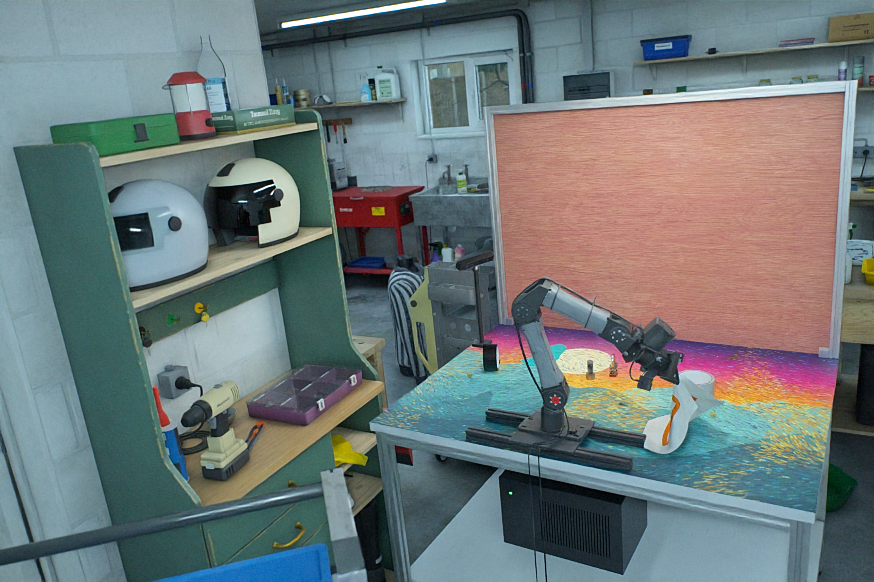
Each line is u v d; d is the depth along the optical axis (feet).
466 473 11.412
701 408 6.664
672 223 8.314
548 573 7.864
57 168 5.448
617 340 6.038
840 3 15.553
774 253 7.838
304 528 6.843
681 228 8.278
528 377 8.064
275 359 8.455
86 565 6.424
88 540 3.981
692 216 8.174
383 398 10.989
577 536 7.875
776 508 5.410
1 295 5.637
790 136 7.424
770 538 8.061
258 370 8.214
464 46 20.035
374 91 21.465
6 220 5.640
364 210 20.973
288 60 23.085
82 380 6.147
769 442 6.261
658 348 5.997
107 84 6.343
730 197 7.902
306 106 22.565
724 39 16.844
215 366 7.640
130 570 6.707
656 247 8.494
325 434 7.226
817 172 7.394
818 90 7.092
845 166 7.183
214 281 7.559
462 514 9.072
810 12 15.871
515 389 7.796
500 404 7.482
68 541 3.964
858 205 14.986
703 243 8.199
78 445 6.294
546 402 6.399
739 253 8.027
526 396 7.604
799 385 7.236
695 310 8.475
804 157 7.415
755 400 7.022
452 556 8.301
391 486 7.541
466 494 10.844
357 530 8.363
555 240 9.143
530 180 9.077
